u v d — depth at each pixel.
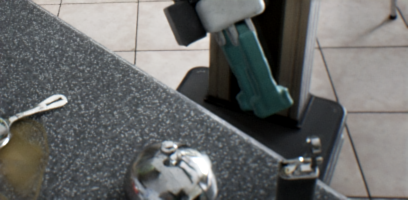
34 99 0.706
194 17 0.509
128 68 0.733
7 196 0.596
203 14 0.492
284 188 0.513
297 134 1.444
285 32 1.345
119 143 0.637
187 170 0.540
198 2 0.502
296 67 1.379
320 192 0.561
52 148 0.641
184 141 0.629
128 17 2.332
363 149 1.699
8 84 0.733
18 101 0.706
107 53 0.761
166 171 0.538
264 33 1.374
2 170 0.624
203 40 2.169
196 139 0.630
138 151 0.625
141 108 0.675
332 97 1.874
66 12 2.404
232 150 0.613
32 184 0.605
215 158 0.607
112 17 2.343
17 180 0.610
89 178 0.603
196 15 0.509
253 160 0.600
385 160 1.660
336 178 1.629
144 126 0.653
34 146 0.645
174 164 0.542
